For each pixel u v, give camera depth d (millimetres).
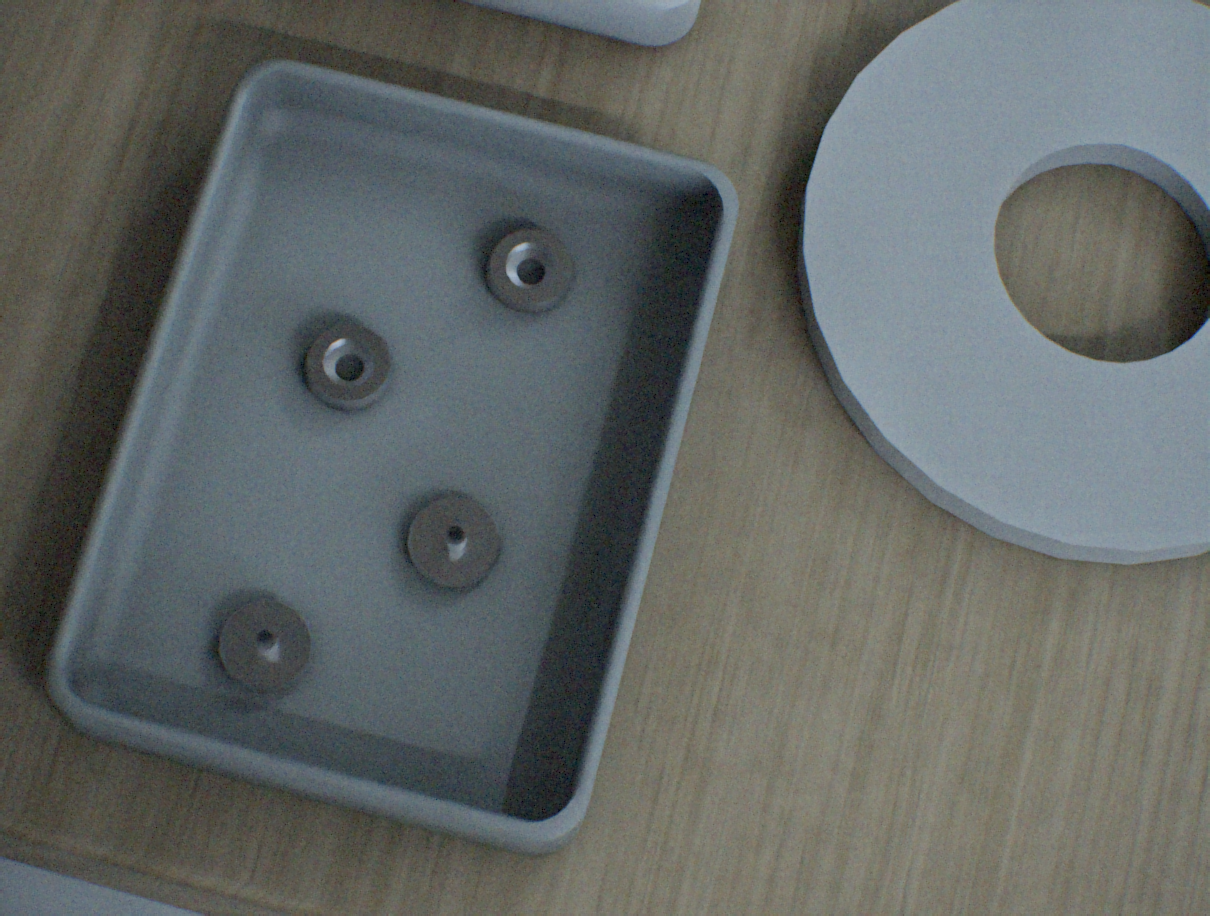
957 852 406
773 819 406
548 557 415
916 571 421
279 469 417
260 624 405
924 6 455
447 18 448
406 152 435
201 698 404
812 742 411
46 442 419
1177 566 424
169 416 417
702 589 418
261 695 404
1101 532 416
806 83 448
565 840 394
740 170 442
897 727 412
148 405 406
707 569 419
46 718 404
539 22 449
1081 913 404
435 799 386
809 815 407
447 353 425
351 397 416
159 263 430
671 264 432
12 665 406
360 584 411
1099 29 446
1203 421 423
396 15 448
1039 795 410
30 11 444
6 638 408
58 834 399
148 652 405
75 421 420
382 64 444
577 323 428
